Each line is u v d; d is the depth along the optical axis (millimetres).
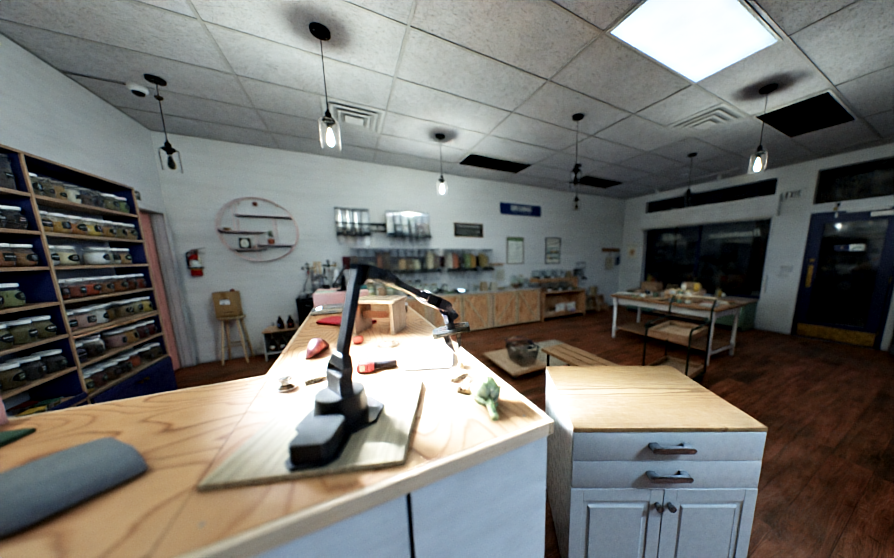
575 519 1119
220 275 3774
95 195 2311
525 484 768
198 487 541
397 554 604
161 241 3403
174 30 1869
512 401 872
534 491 790
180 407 853
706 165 4765
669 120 3170
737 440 1059
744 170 5068
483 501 702
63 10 1712
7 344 1555
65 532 464
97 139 2558
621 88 2559
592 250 7246
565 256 6811
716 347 3684
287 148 3883
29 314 1786
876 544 1354
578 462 1078
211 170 3593
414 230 4663
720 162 4617
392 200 4707
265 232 3945
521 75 2364
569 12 1749
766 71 2336
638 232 7308
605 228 7372
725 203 5500
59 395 1892
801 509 1544
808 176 4569
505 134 3499
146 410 837
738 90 2603
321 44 1882
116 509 506
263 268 3989
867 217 4088
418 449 657
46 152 2100
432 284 5125
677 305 3781
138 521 482
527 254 6241
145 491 544
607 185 6003
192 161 3499
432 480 605
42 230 1769
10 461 629
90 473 536
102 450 587
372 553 575
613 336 4826
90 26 1831
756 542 1368
